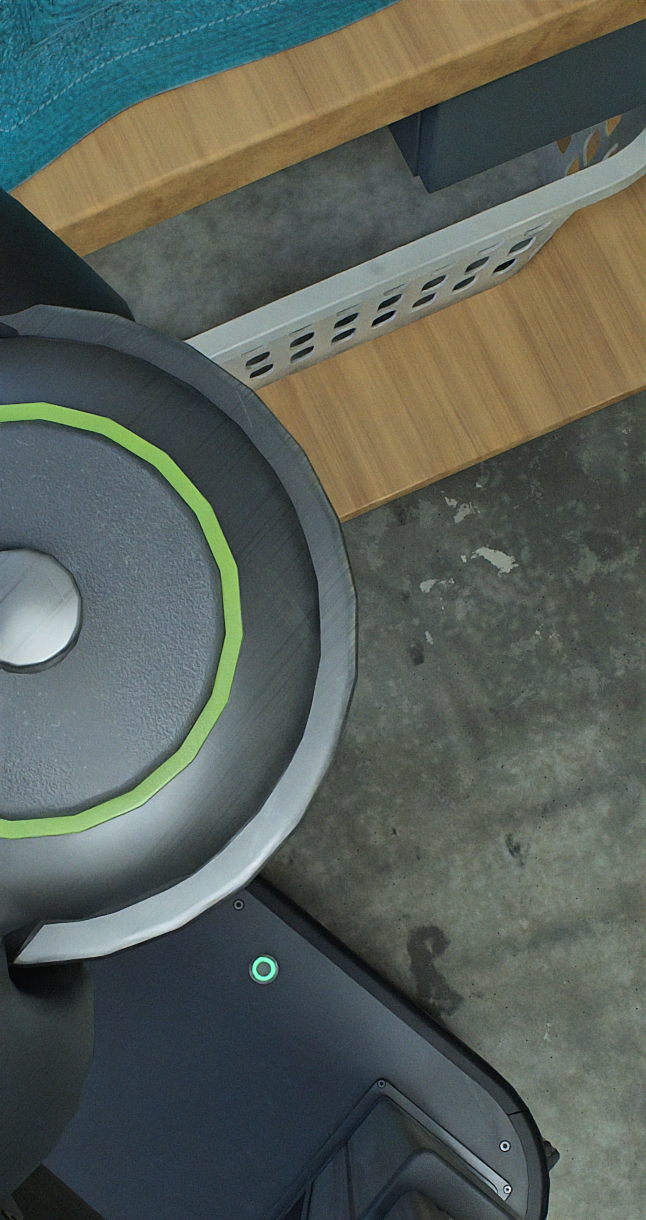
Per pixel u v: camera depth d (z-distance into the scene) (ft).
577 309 4.439
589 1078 4.748
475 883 4.851
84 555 0.735
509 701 4.921
